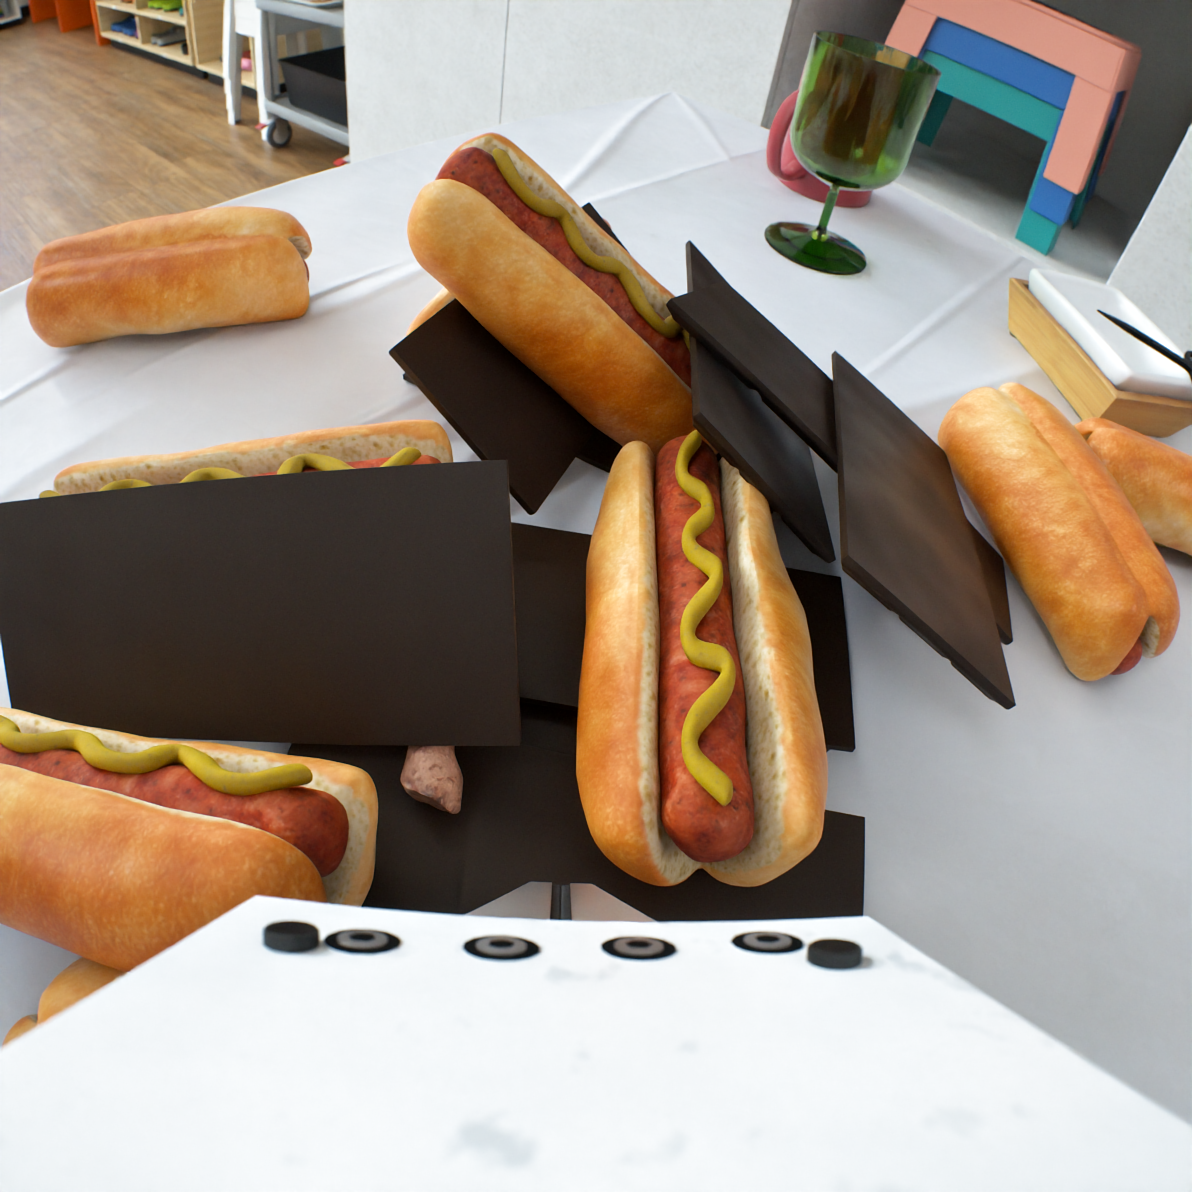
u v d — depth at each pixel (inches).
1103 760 9.90
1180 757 10.09
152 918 4.87
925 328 16.92
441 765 7.70
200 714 7.82
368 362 13.23
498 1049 2.03
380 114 64.78
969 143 50.07
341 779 6.58
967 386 15.43
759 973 2.75
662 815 6.57
